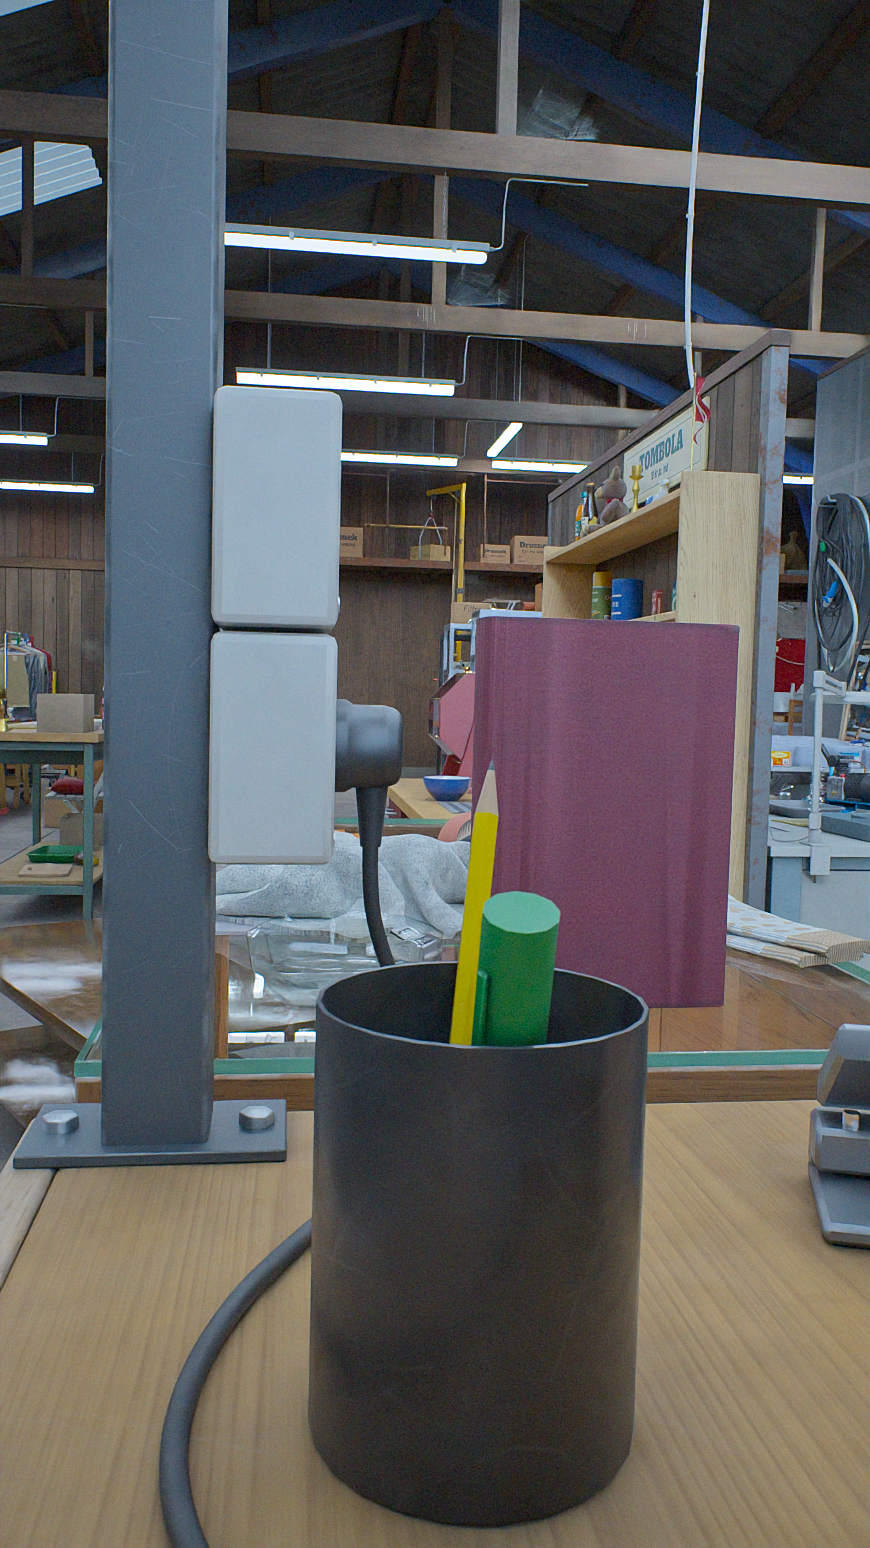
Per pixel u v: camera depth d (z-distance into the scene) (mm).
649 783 671
